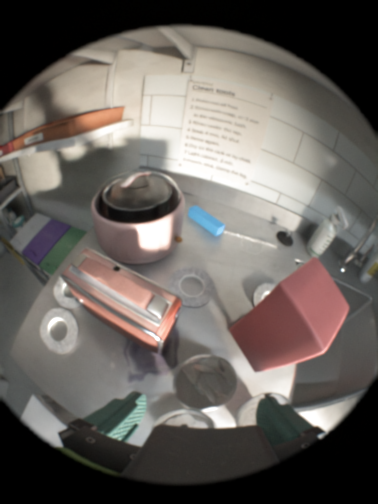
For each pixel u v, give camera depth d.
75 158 0.551
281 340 0.133
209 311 0.299
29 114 0.369
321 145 0.269
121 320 0.168
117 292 0.162
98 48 0.130
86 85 0.298
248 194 0.462
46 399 0.143
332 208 0.373
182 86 0.288
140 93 0.327
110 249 0.306
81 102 0.355
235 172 0.433
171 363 0.236
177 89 0.298
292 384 0.207
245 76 0.223
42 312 0.247
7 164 0.670
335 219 0.324
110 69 0.247
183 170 0.482
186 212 0.467
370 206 0.279
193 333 0.271
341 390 0.265
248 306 0.311
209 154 0.420
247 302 0.317
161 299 0.169
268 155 0.364
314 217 0.424
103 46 0.127
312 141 0.276
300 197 0.405
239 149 0.381
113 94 0.331
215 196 0.504
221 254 0.386
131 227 0.263
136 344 0.248
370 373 0.168
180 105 0.335
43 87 0.259
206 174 0.470
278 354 0.138
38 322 0.232
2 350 0.669
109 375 0.208
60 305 0.260
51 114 0.388
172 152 0.449
